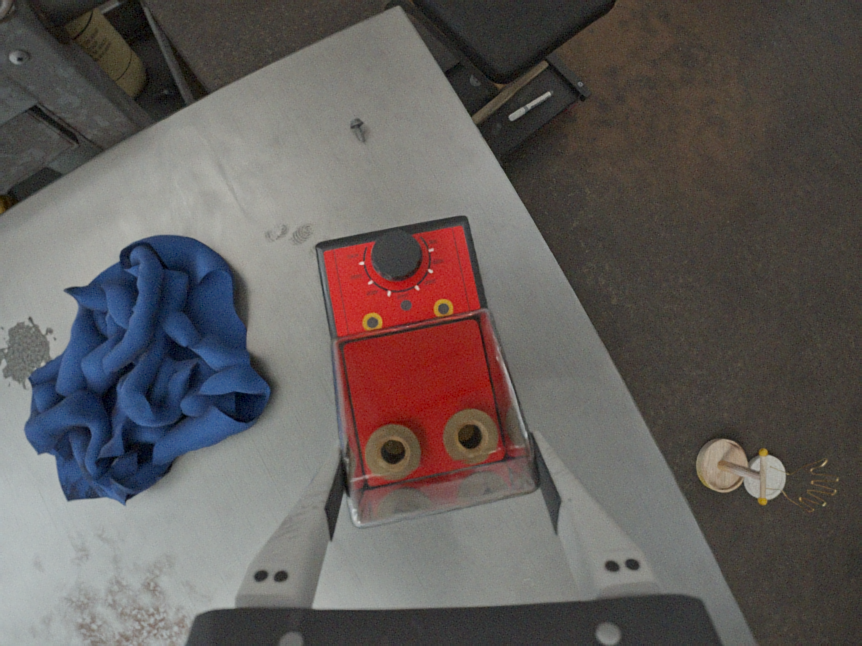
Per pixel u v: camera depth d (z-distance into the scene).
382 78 0.328
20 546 0.284
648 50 1.281
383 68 0.329
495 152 1.119
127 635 0.279
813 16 1.321
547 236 1.207
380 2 1.278
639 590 0.118
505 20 0.832
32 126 0.334
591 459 0.301
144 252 0.283
